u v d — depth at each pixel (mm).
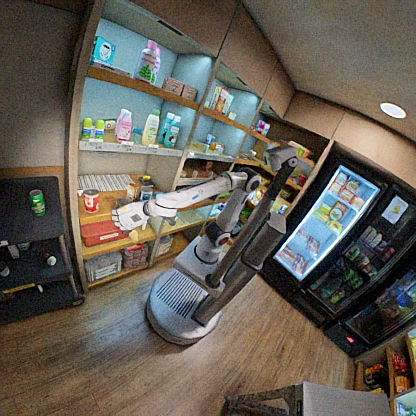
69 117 559
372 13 285
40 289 814
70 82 615
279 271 1844
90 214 773
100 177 1087
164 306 1097
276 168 454
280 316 1585
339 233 1441
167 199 552
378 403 320
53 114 723
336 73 831
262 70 1026
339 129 1287
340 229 1453
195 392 806
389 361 753
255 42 831
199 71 852
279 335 1373
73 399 524
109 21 603
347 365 1119
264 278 2005
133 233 1198
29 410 346
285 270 1798
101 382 679
